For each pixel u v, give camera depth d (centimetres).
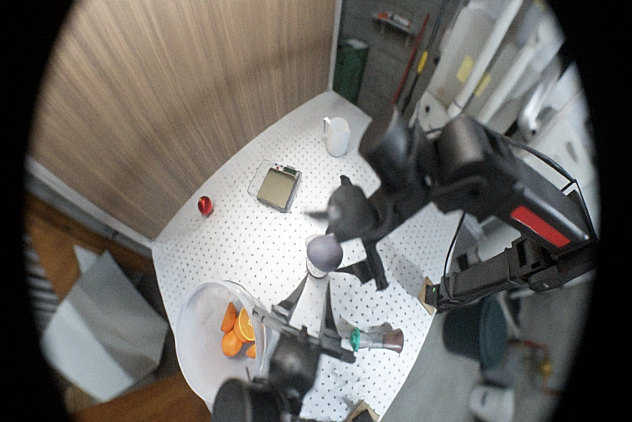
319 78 71.5
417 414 69.1
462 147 9.1
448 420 60.5
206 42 27.8
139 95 20.9
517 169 6.3
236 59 37.7
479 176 8.1
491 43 25.2
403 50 101.6
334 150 58.5
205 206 45.9
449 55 47.4
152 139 29.6
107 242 54.1
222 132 50.0
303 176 56.9
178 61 25.0
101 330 34.6
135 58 15.7
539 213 5.2
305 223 49.9
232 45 33.8
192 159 45.3
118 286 54.7
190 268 42.2
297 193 54.1
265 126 65.5
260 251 45.9
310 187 55.1
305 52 55.0
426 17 67.9
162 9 14.5
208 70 33.2
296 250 46.5
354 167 59.5
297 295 21.9
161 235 45.6
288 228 49.1
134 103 20.6
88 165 14.8
